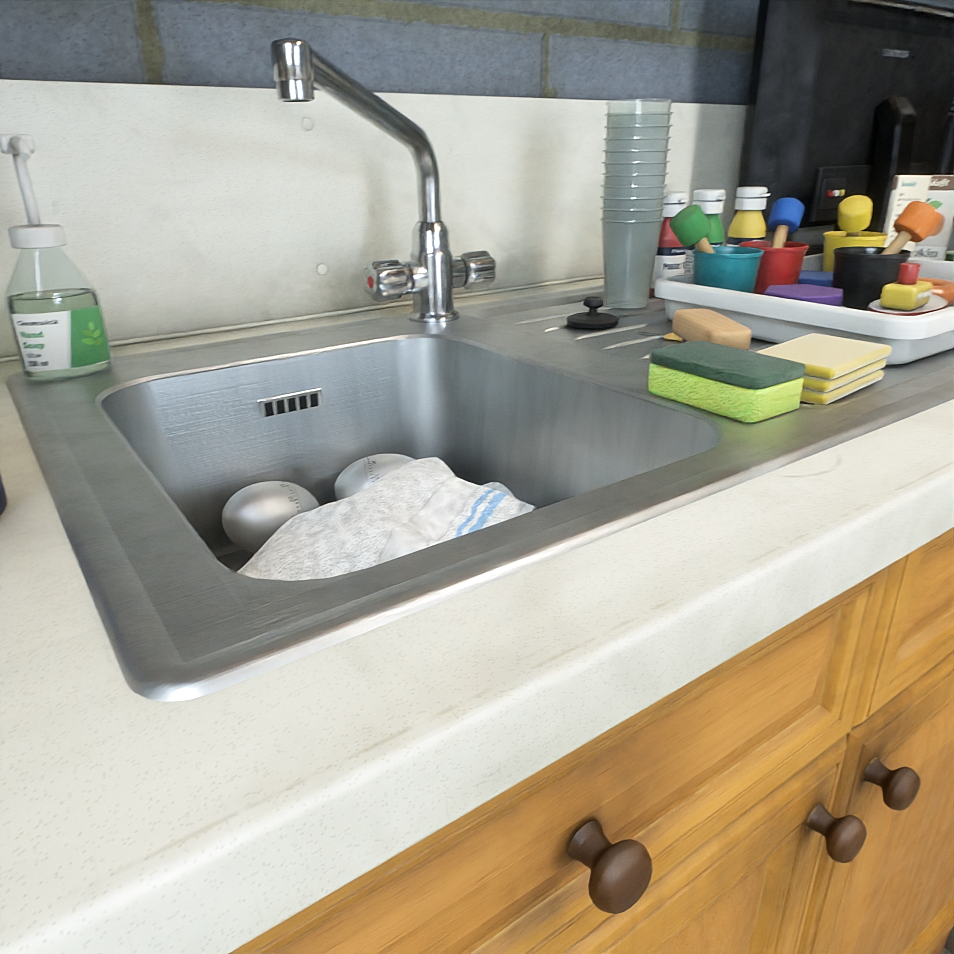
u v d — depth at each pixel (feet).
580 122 2.995
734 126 3.520
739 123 3.534
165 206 2.214
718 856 1.383
